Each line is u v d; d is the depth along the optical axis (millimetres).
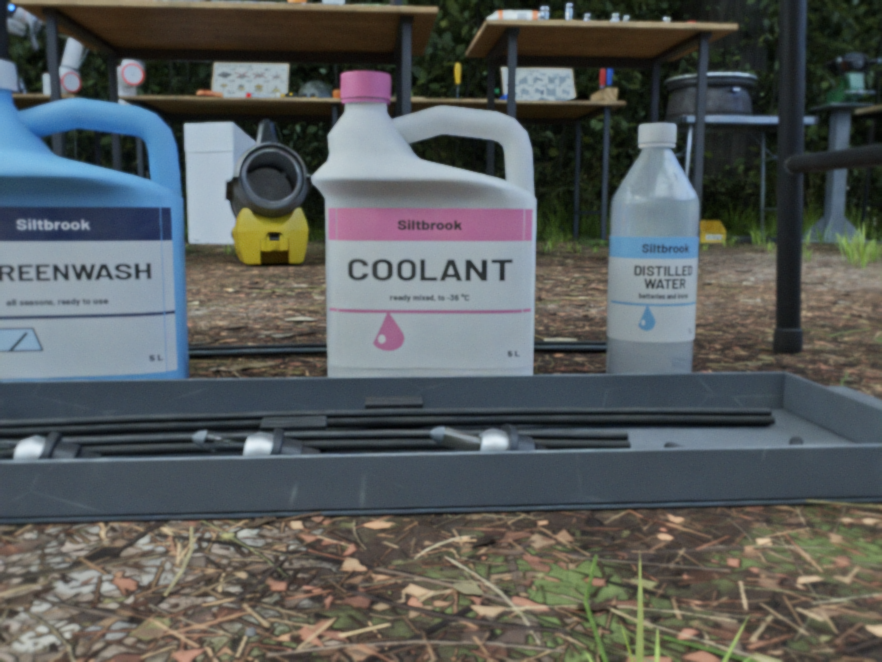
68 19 2474
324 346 965
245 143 4376
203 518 451
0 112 689
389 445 557
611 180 5526
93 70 5697
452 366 732
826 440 600
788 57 951
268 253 2593
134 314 696
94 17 2496
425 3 6825
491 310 726
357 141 727
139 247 691
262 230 2514
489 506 464
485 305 725
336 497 455
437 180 698
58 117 710
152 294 701
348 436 560
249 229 2519
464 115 754
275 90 4870
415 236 717
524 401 679
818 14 6408
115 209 682
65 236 675
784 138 965
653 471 467
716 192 5842
